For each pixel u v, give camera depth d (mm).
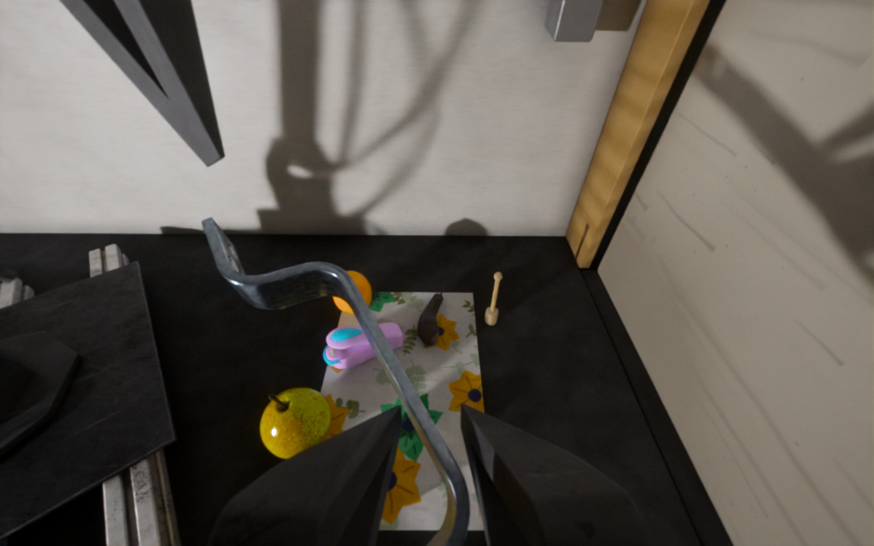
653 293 473
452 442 416
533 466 76
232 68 495
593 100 528
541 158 595
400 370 126
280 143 575
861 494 241
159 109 94
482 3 443
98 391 413
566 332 539
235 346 515
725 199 355
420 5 444
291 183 629
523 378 481
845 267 251
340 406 448
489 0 441
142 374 429
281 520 59
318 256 667
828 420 261
